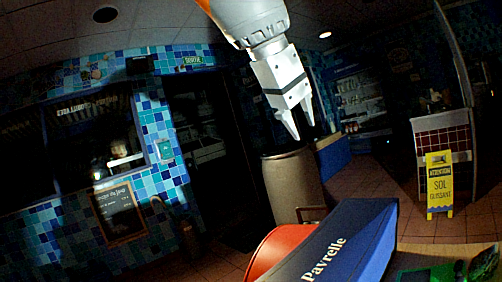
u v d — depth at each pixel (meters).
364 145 3.870
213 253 2.086
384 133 3.434
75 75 1.716
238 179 5.469
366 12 2.586
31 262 1.114
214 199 4.225
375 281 0.219
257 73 0.321
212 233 2.621
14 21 0.698
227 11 0.238
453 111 1.167
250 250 1.967
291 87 0.310
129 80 2.127
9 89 1.173
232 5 0.230
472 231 0.773
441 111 1.308
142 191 2.049
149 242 1.991
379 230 0.241
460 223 0.942
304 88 0.326
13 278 0.878
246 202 3.521
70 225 1.518
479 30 1.588
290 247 0.691
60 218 1.465
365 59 3.369
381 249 0.220
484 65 1.378
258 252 0.738
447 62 2.435
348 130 4.295
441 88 2.183
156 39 2.162
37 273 1.120
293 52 0.301
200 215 2.396
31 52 1.154
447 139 1.268
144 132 2.148
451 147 1.243
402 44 3.101
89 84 1.801
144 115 2.167
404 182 2.116
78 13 1.132
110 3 1.236
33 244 1.194
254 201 3.458
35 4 0.738
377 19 2.900
